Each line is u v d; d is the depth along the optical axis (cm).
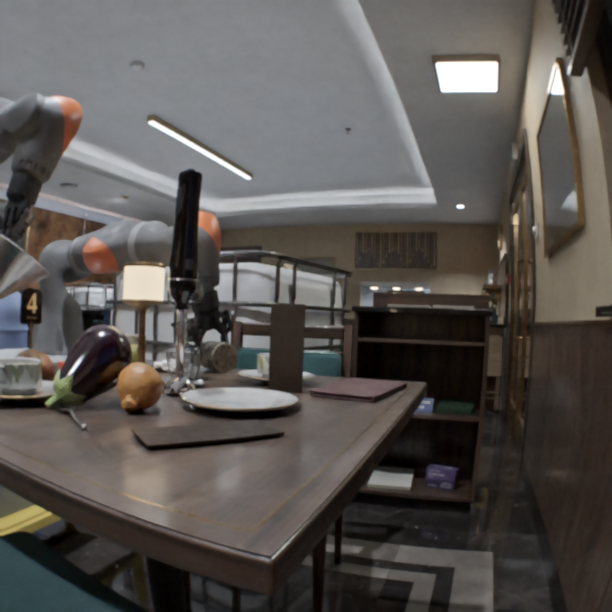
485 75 231.6
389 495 205.1
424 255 690.4
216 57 275.0
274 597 126.6
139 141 428.7
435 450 240.8
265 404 71.5
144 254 117.9
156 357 234.3
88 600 50.4
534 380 233.5
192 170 78.6
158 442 46.3
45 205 570.3
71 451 41.1
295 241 764.2
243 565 25.5
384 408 75.6
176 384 78.0
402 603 123.0
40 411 55.8
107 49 248.1
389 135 412.3
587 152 118.5
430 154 392.3
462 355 237.4
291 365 90.0
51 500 31.9
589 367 119.2
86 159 451.9
